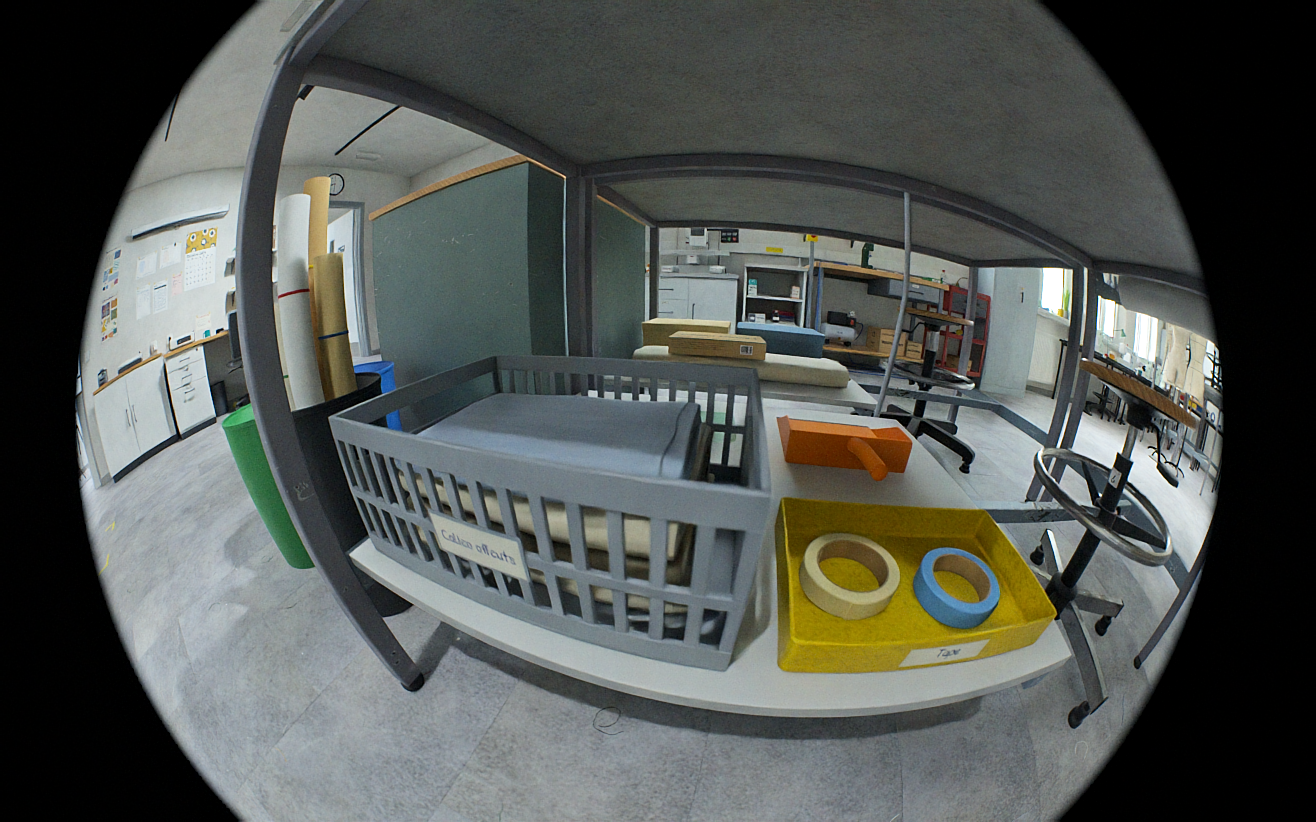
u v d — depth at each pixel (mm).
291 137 1285
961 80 163
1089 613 262
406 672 361
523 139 521
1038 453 405
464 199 703
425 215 744
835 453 524
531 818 223
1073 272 471
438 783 235
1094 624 224
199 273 1087
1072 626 228
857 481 487
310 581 512
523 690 423
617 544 199
